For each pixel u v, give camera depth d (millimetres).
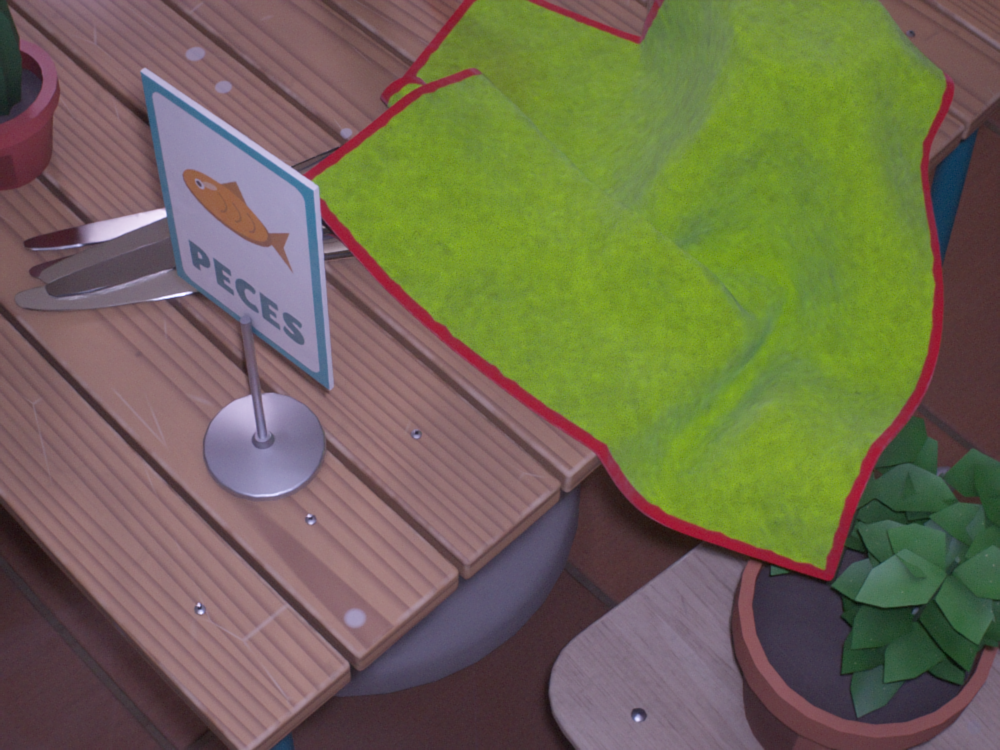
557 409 871
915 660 866
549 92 998
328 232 928
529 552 1589
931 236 883
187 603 806
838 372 895
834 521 845
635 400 875
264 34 1024
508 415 872
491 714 1552
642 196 908
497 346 892
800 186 885
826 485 846
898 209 870
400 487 846
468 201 932
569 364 887
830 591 984
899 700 946
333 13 1036
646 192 905
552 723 1548
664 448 891
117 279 902
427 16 1036
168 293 907
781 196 897
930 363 872
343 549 825
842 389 887
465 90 968
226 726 771
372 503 840
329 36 1024
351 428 865
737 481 869
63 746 1520
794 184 887
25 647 1576
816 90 852
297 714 780
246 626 800
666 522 879
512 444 862
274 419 859
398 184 932
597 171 960
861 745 933
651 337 898
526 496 845
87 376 879
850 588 881
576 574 1641
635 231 899
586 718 1069
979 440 1735
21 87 930
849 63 855
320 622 805
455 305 907
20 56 892
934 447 895
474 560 826
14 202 945
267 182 664
